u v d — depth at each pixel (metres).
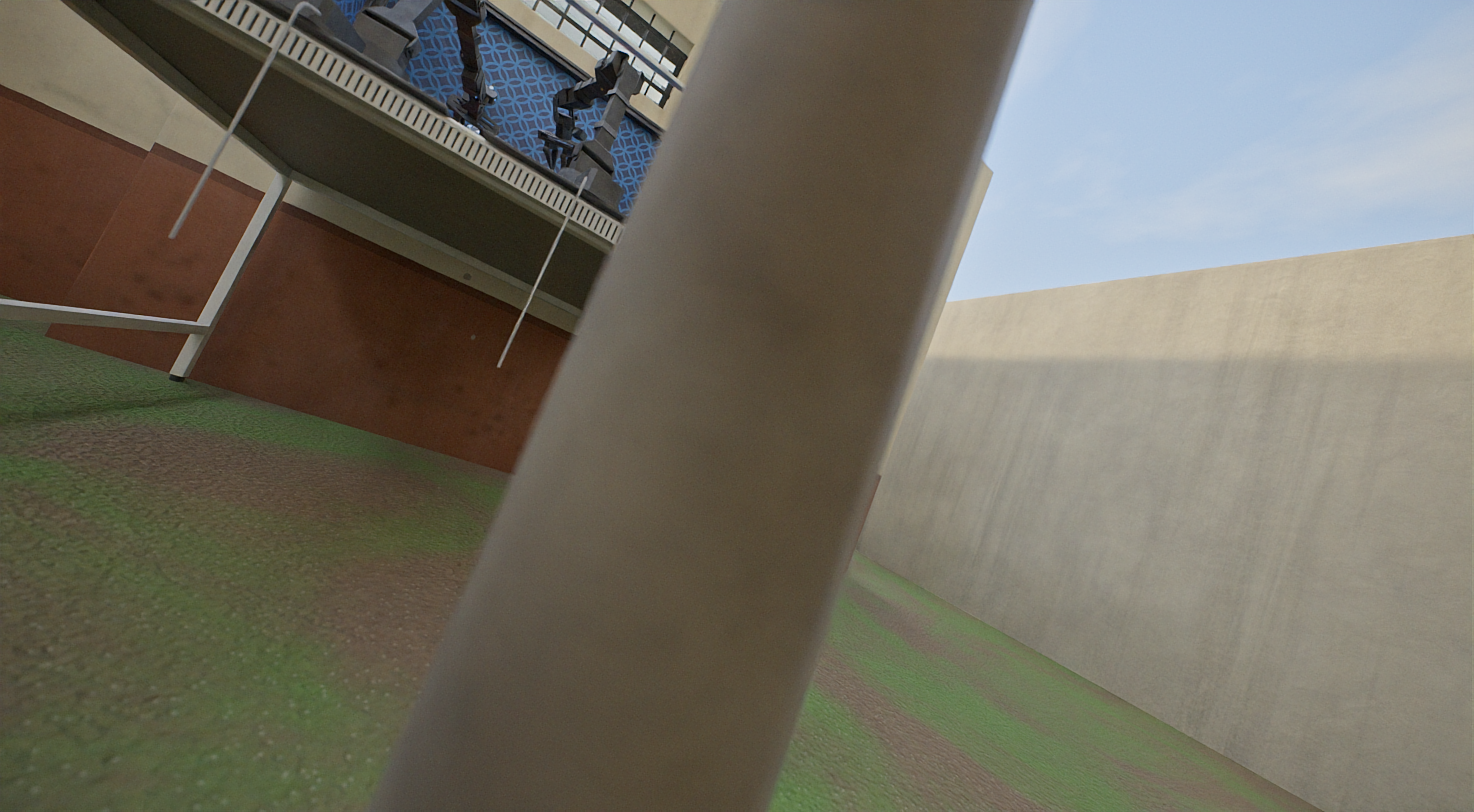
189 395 1.488
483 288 2.038
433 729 0.239
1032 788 1.152
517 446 2.163
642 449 0.220
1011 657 2.634
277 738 0.527
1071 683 2.592
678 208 0.243
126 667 0.538
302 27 0.747
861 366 0.241
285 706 0.569
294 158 1.472
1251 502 2.614
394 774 0.251
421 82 1.821
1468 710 1.883
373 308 1.868
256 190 1.680
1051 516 3.437
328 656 0.672
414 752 0.244
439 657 0.260
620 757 0.203
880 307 0.243
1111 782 1.397
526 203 0.920
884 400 0.250
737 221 0.229
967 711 1.500
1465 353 2.216
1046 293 4.173
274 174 1.698
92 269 1.522
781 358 0.218
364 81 0.761
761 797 0.261
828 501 0.239
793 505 0.229
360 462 1.513
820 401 0.230
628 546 0.215
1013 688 2.000
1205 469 2.828
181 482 0.969
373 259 1.853
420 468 1.702
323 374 1.817
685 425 0.219
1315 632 2.265
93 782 0.422
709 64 0.274
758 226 0.228
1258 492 2.606
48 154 1.752
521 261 1.623
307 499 1.117
